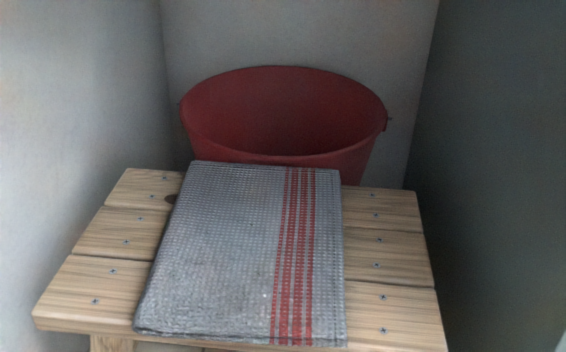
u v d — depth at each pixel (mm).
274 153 887
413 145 883
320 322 392
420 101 851
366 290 436
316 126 850
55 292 424
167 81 892
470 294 509
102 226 497
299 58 844
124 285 433
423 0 771
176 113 929
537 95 388
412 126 894
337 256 454
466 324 515
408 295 432
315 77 820
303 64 850
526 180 396
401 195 555
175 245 458
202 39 843
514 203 416
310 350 395
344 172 641
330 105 823
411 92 858
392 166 945
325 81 814
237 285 423
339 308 403
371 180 967
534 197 379
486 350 453
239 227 487
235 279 429
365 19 797
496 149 468
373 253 475
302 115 853
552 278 341
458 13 646
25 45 464
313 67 851
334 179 558
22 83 464
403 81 848
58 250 555
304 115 852
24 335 501
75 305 413
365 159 670
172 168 966
